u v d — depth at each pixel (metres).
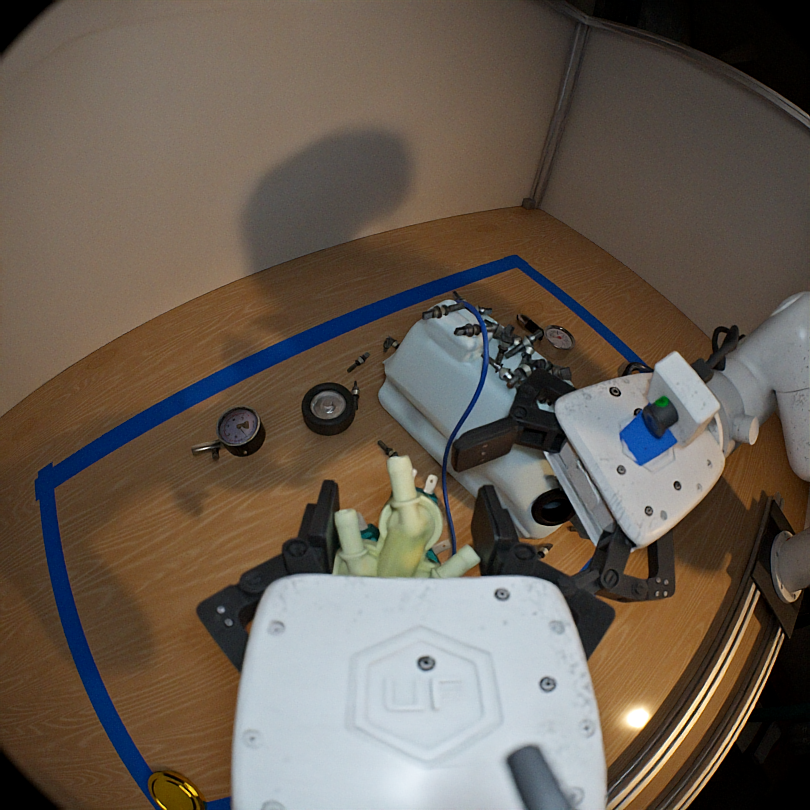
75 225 0.298
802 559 0.239
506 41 0.434
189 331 0.491
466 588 0.099
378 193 0.615
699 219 0.536
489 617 0.089
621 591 0.142
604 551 0.170
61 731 0.124
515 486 0.301
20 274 0.266
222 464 0.374
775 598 0.261
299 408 0.430
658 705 0.231
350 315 0.535
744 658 0.243
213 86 0.292
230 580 0.301
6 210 0.191
